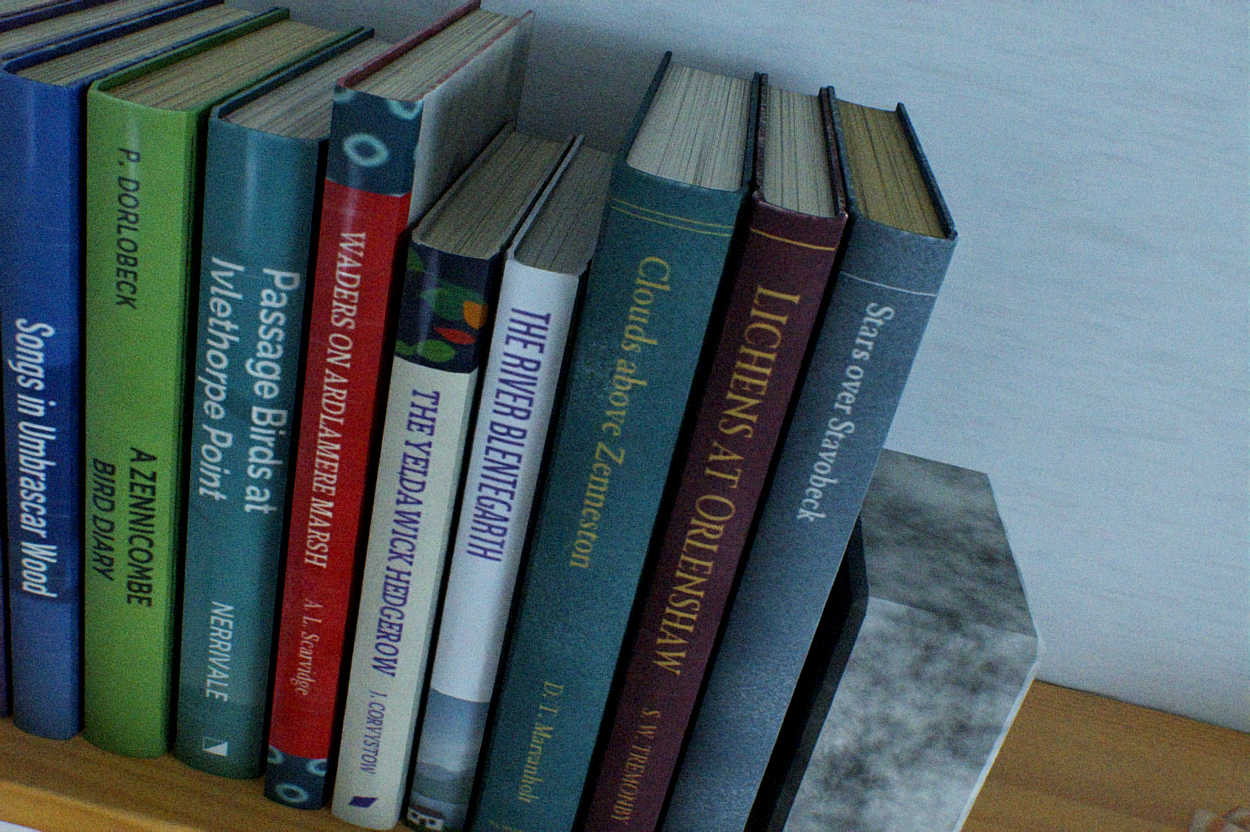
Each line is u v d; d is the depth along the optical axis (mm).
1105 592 528
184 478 360
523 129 471
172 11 391
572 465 323
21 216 318
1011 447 503
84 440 356
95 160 311
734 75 451
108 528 362
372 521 345
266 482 350
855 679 370
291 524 350
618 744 364
